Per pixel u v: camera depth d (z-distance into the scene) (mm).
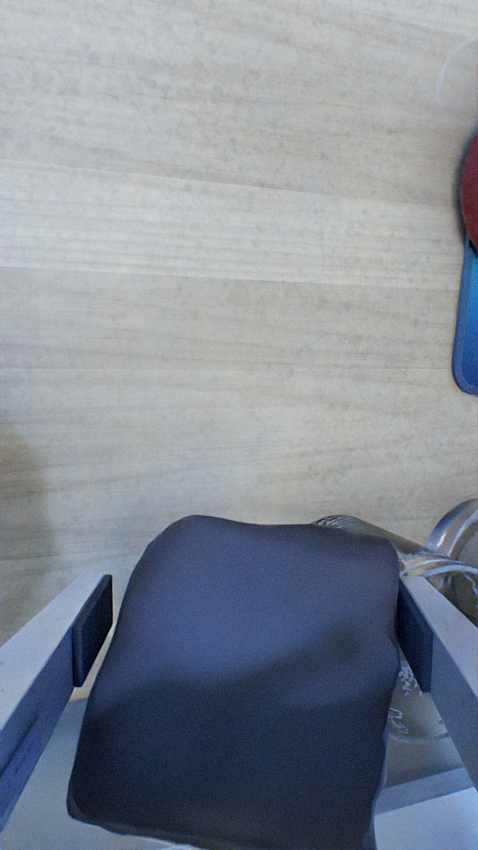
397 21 337
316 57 325
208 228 318
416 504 388
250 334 334
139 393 317
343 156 338
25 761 111
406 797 286
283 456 351
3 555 305
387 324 362
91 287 302
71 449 309
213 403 332
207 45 305
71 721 348
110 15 288
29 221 288
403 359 369
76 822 277
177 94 303
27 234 289
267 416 344
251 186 322
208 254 320
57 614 144
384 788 302
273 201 328
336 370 355
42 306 295
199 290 321
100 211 298
